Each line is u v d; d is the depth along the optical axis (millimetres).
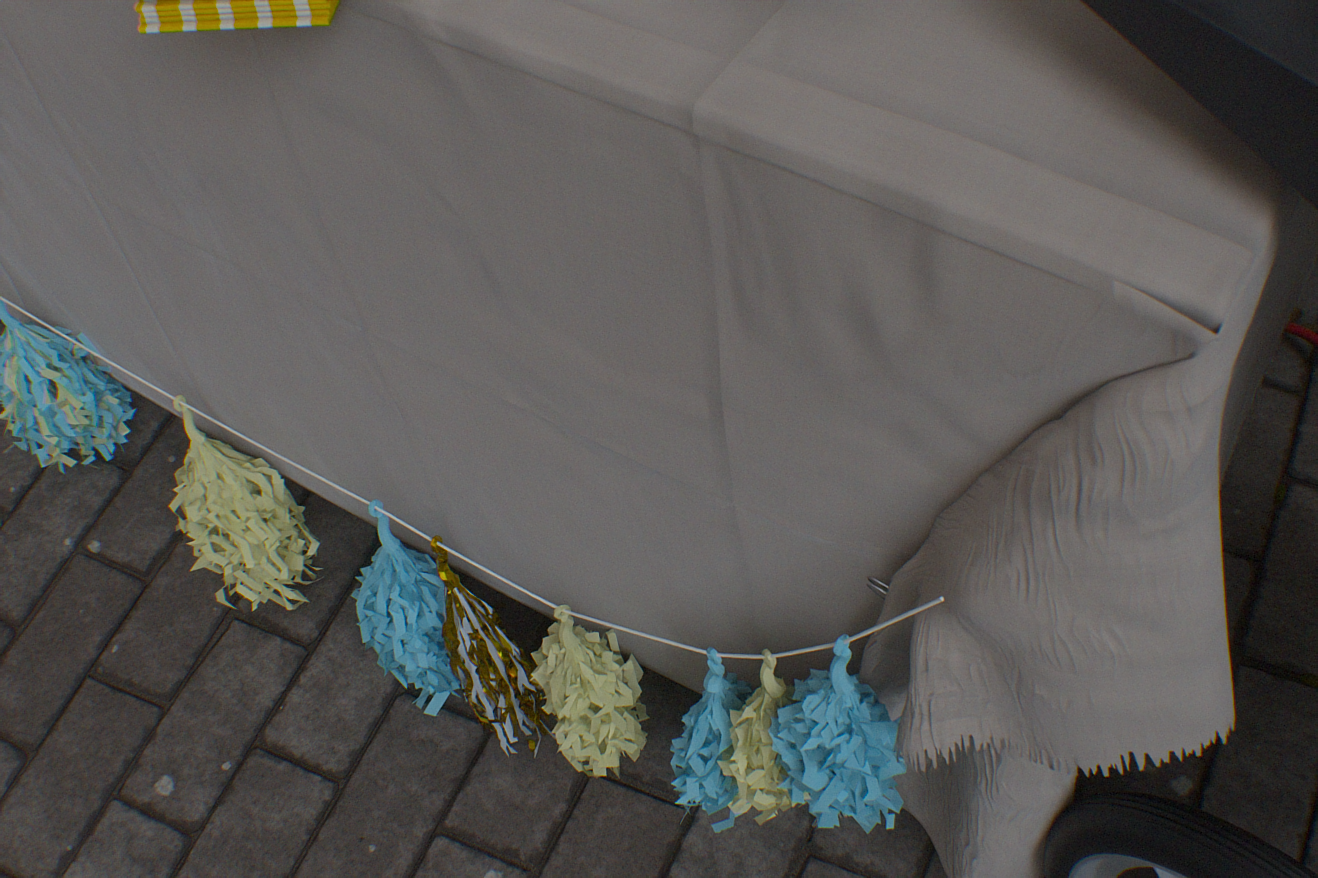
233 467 1228
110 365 1372
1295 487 1316
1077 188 552
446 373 934
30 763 1271
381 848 1201
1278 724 1188
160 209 1002
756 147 592
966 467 700
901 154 570
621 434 862
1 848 1225
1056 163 561
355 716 1273
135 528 1409
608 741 1109
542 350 835
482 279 811
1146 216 541
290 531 1260
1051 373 595
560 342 816
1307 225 754
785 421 748
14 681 1321
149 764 1262
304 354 1049
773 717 937
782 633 980
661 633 1093
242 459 1240
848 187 578
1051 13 611
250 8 651
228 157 877
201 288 1069
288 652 1315
